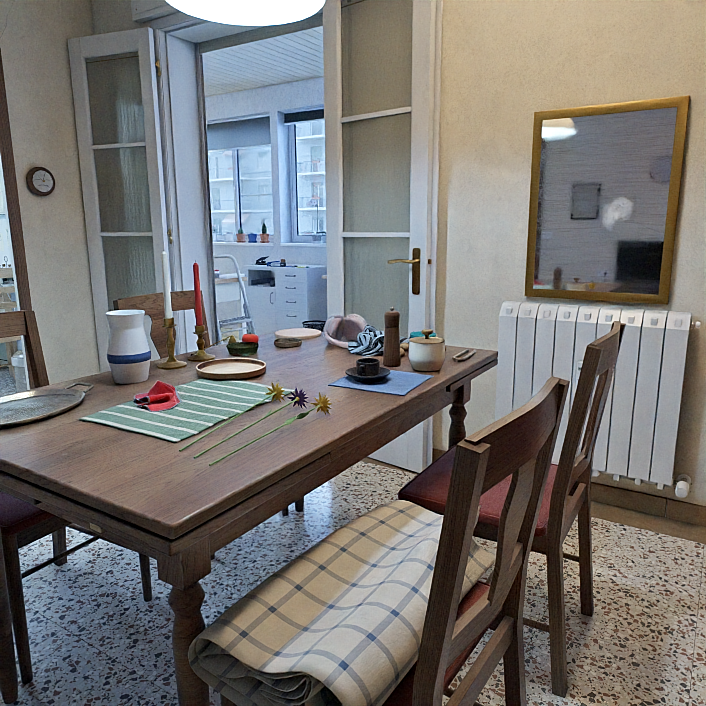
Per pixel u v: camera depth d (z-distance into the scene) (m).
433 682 0.813
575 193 2.354
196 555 0.981
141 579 1.874
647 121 2.176
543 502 1.551
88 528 1.127
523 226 2.511
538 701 1.480
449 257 2.717
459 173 2.621
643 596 1.895
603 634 1.721
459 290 2.720
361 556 1.164
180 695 1.031
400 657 0.886
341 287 2.972
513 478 0.863
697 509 2.330
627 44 2.187
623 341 2.285
